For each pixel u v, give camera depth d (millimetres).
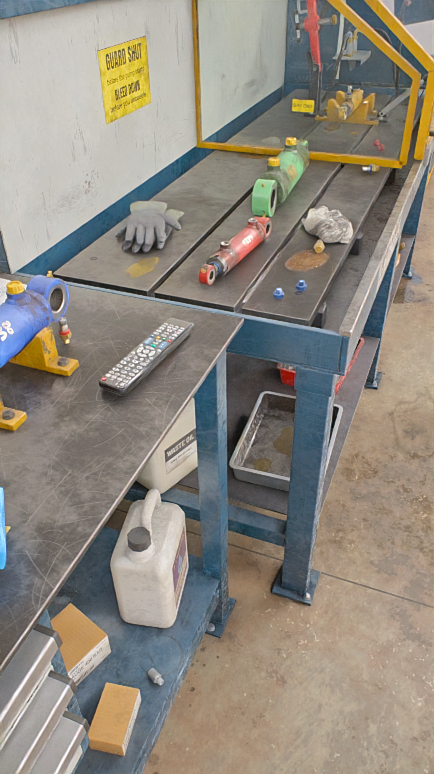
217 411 1153
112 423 871
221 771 1323
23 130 1297
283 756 1345
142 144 1778
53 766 737
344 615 1615
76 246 1584
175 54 1848
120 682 1281
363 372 2098
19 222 1347
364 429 2203
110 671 1300
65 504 750
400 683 1468
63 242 1527
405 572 1718
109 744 1146
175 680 1315
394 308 2883
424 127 1814
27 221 1372
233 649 1545
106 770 1148
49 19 1299
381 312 2209
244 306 1249
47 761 741
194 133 2092
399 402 2322
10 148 1272
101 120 1558
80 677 1274
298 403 1274
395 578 1702
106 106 1564
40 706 694
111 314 1115
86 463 807
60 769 738
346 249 1456
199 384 946
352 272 1518
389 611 1622
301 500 1441
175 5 1785
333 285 1466
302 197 1735
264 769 1325
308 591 1661
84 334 1062
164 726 1400
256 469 1729
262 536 1590
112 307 1135
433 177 4330
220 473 1261
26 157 1323
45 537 710
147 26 1667
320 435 1302
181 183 1848
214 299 1274
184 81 1941
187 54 1920
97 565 1516
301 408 1279
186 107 1993
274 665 1510
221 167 1962
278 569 1733
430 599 1648
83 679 1287
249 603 1648
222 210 1668
